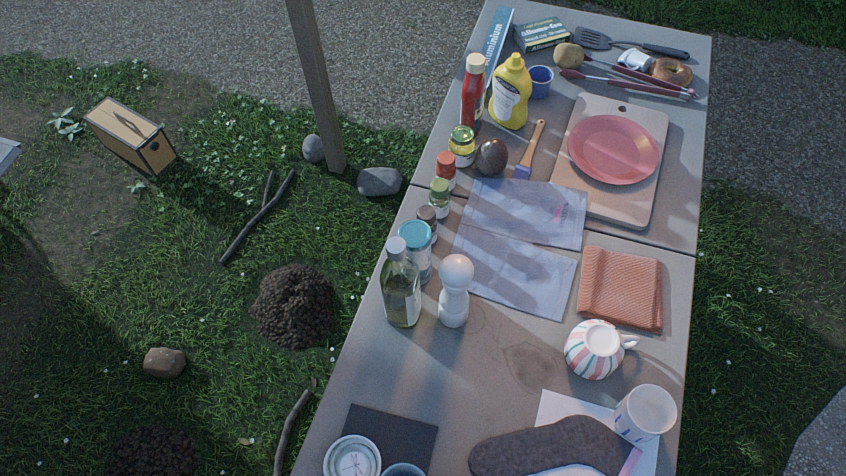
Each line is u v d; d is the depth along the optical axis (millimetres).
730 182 2264
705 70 1394
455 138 1181
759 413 1792
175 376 1881
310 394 1843
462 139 1181
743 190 2243
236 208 2250
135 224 2222
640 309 1053
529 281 1098
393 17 2832
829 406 1792
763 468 1705
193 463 1746
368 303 1086
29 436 1802
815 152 2336
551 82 1381
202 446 1779
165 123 2497
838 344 1903
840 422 1764
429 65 2646
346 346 1043
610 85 1373
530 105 1343
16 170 2381
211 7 2912
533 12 1520
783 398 1814
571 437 942
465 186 1225
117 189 2314
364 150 2389
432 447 943
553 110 1334
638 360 1016
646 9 2805
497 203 1193
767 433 1759
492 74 1333
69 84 2645
